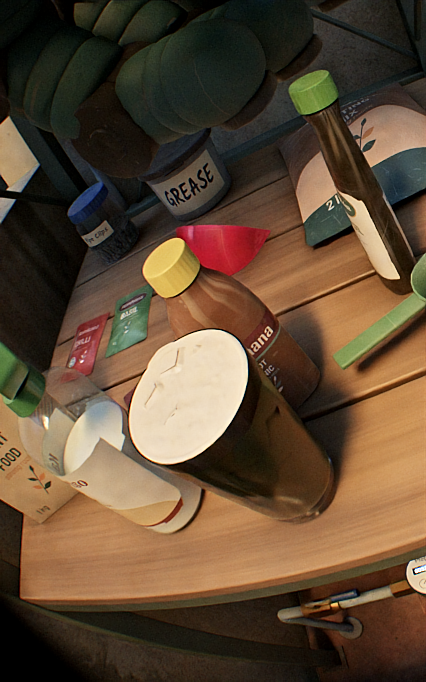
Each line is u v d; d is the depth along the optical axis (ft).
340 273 1.510
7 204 2.029
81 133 0.175
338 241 1.626
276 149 2.292
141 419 0.736
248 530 0.965
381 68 2.755
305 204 1.729
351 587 3.046
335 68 2.677
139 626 1.305
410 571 2.070
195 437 0.681
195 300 0.914
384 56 2.714
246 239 1.675
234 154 2.593
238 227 1.648
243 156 2.610
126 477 0.840
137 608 0.940
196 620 1.887
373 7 2.515
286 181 2.029
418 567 2.076
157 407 0.742
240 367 0.763
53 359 1.677
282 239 1.734
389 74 2.792
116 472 0.819
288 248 1.684
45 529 1.044
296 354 1.140
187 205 2.004
